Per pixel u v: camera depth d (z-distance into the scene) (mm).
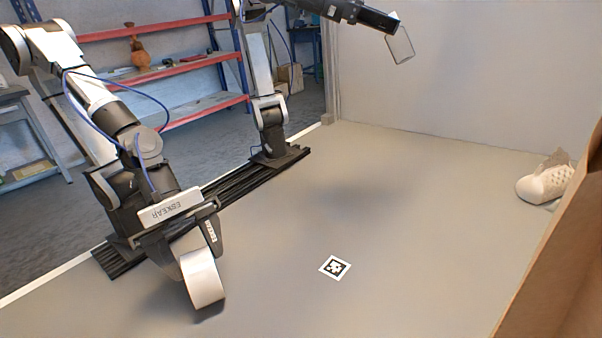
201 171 2645
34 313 550
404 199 713
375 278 529
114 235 681
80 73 485
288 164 914
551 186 689
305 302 504
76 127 558
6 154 2670
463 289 490
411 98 982
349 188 779
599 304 222
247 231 679
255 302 515
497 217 624
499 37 763
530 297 244
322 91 4383
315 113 3599
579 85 703
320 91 4395
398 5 886
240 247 637
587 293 234
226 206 769
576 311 245
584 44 669
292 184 829
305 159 947
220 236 511
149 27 2747
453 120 925
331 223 669
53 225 2183
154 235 471
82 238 2008
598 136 286
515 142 840
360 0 481
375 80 1038
